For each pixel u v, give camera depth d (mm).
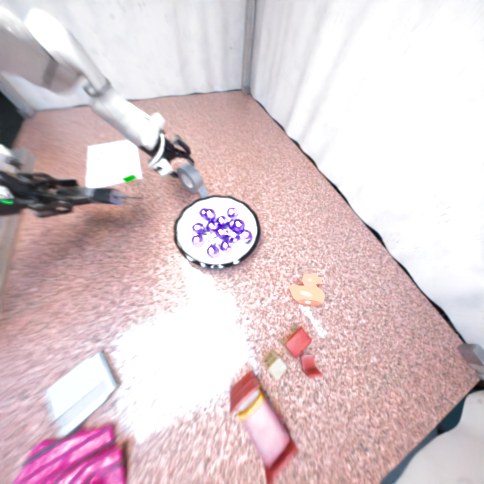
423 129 393
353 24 450
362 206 599
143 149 412
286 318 434
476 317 413
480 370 395
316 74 601
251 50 881
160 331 395
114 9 634
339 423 342
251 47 870
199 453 305
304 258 521
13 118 2153
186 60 855
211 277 468
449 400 375
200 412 333
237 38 858
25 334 366
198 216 552
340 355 402
